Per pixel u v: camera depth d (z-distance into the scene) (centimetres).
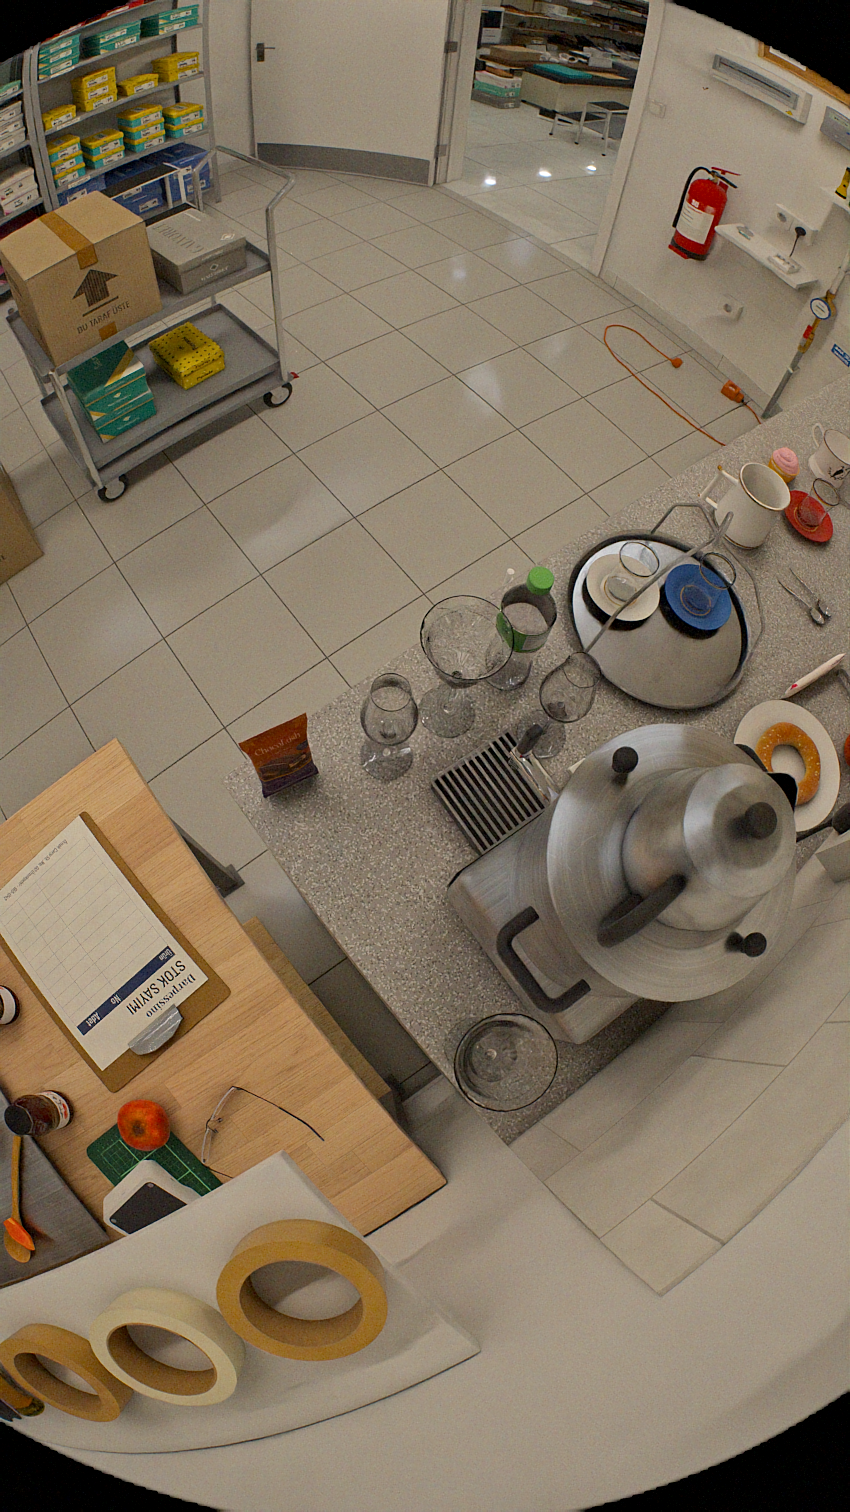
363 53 203.9
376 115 248.4
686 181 178.6
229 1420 31.6
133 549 209.7
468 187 293.1
